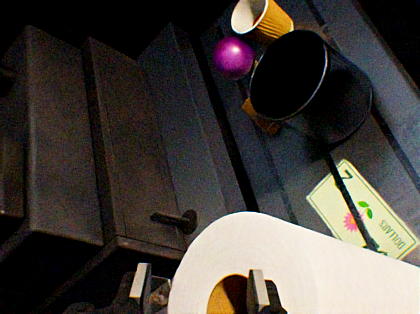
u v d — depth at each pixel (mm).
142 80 788
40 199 530
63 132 617
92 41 752
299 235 301
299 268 286
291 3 707
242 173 696
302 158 610
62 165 582
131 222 574
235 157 711
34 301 614
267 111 541
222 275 326
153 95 778
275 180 629
